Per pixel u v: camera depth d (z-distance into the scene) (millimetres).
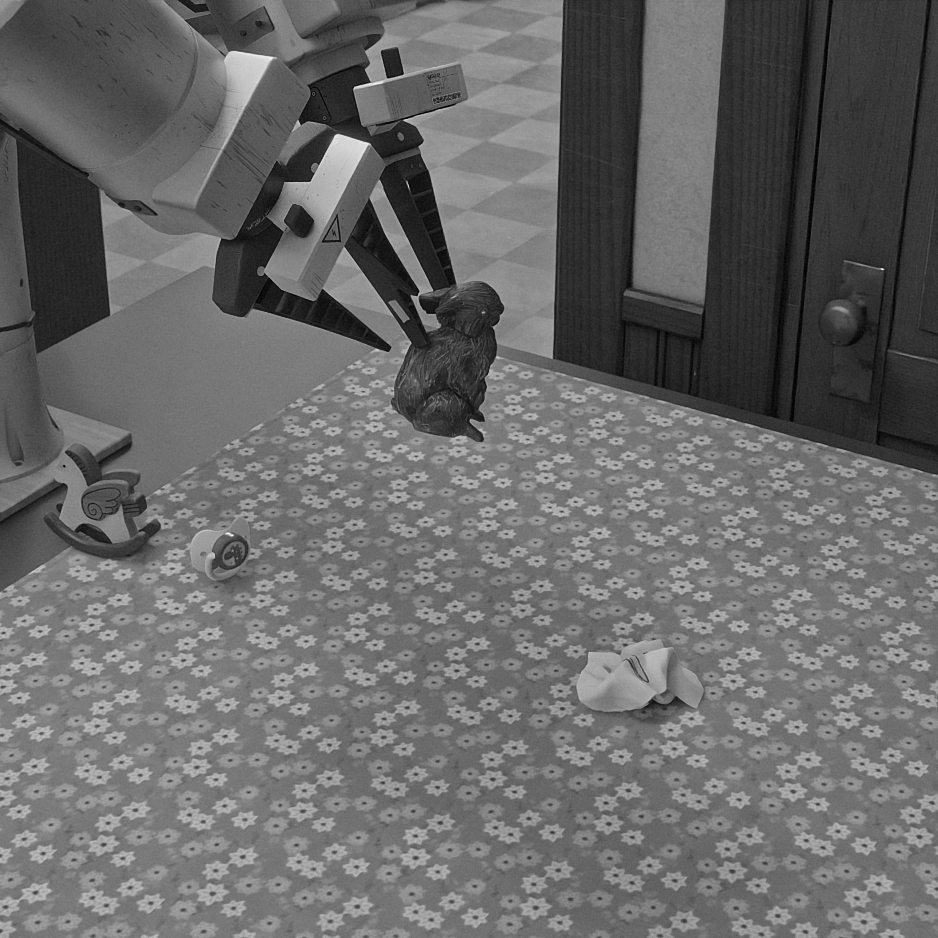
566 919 1351
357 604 1696
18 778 1483
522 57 6087
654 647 1592
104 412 2009
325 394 2044
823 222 2134
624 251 2264
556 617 1680
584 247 2288
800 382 2231
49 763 1499
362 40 1269
